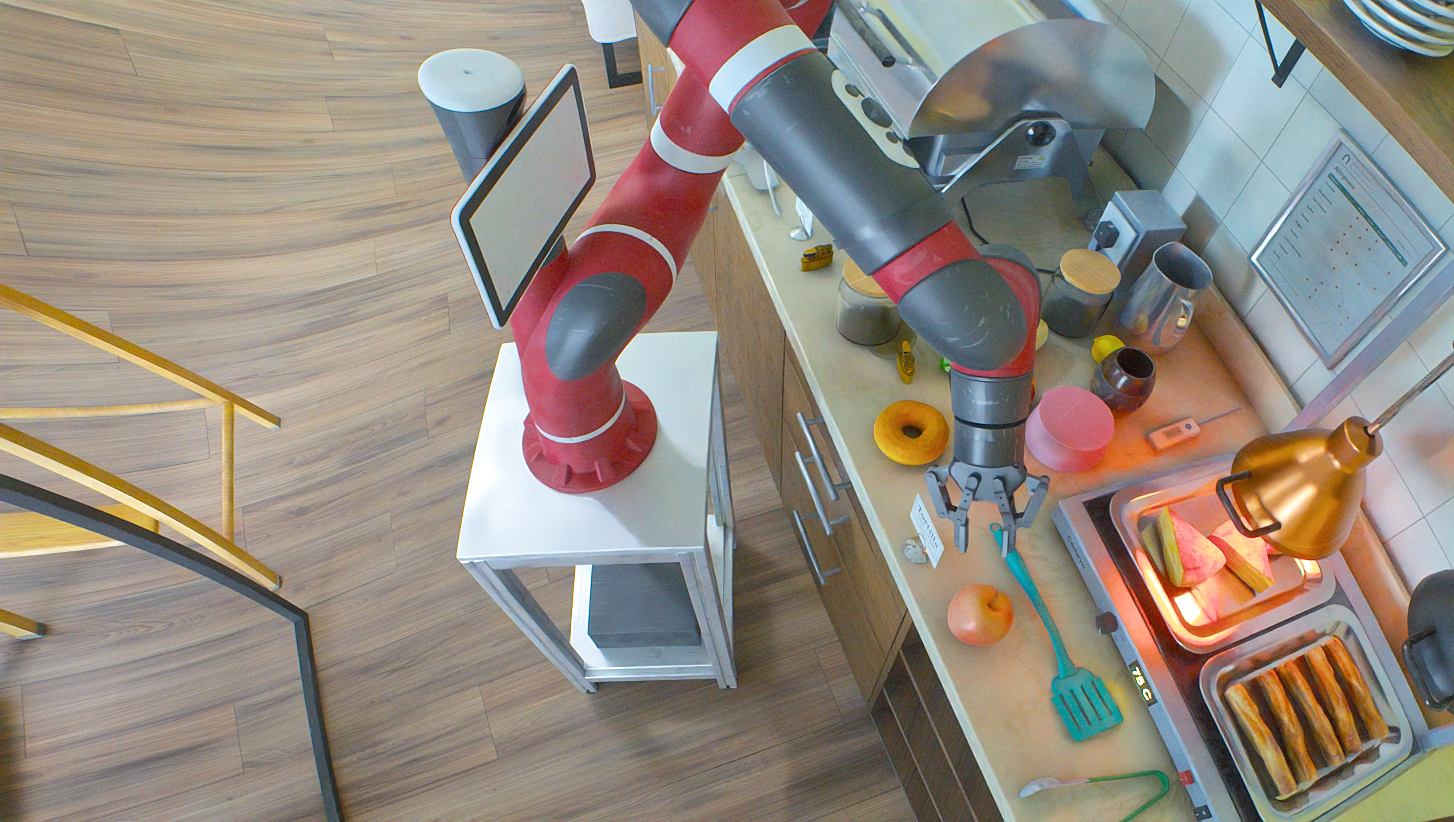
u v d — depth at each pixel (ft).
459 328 6.290
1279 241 3.470
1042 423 3.475
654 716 5.631
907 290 1.870
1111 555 3.318
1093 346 3.829
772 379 4.881
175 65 6.581
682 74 2.136
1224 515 3.522
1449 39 2.009
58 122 6.088
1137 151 4.088
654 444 3.521
